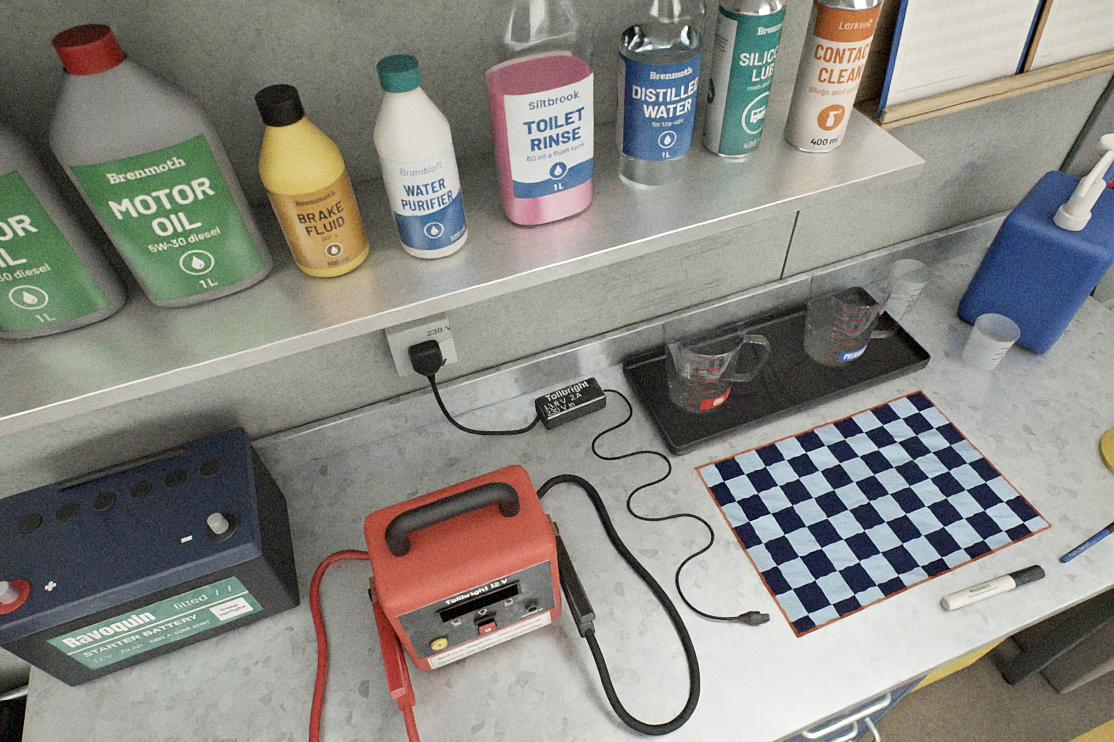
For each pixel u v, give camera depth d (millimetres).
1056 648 1477
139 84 528
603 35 767
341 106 719
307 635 883
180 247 610
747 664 840
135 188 561
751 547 938
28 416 584
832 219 1128
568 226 717
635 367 1153
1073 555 906
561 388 1096
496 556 718
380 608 807
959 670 1678
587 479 1019
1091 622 1372
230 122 690
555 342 1095
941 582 898
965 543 930
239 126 696
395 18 678
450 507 699
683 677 833
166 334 635
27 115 624
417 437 1080
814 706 807
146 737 812
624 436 1067
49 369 612
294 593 891
